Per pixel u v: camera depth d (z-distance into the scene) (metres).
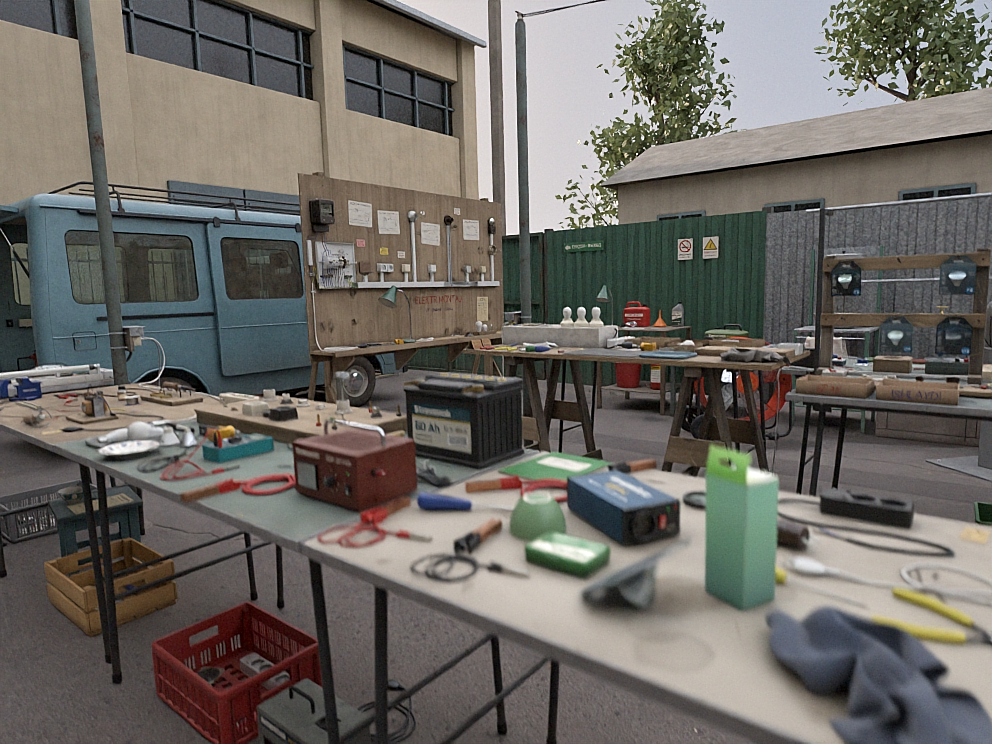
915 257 2.355
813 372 2.776
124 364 3.046
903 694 0.548
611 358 2.651
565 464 1.418
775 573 0.838
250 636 1.997
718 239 5.883
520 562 0.926
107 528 1.794
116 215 4.532
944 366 2.560
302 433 1.655
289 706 1.500
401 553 0.969
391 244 4.608
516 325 3.475
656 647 0.699
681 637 0.717
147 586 1.907
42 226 4.186
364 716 1.458
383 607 1.019
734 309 5.887
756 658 0.673
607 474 1.143
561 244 6.975
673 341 2.965
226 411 1.967
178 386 2.495
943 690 0.596
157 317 4.737
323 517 1.135
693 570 0.885
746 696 0.611
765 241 5.646
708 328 6.062
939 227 4.827
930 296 4.927
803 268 5.461
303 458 1.239
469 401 1.411
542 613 0.778
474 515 1.125
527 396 3.713
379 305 4.553
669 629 0.735
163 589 2.310
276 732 1.456
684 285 6.162
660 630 0.733
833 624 0.672
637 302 6.124
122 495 2.709
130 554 2.558
